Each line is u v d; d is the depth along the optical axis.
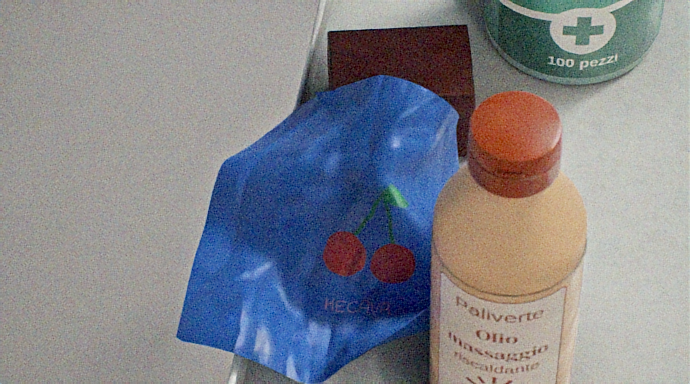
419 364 1.020
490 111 0.850
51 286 2.060
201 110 2.195
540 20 1.091
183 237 2.093
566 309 0.910
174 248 2.085
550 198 0.866
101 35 2.264
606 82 1.129
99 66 2.237
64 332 2.026
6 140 2.177
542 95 1.124
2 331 2.029
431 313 0.945
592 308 1.038
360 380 1.015
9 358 2.009
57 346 2.016
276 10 2.281
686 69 1.133
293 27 2.265
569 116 1.115
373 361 1.022
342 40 1.084
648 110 1.116
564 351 0.940
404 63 1.072
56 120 2.192
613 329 1.030
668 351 1.021
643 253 1.058
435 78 1.066
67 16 2.283
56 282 2.063
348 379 1.016
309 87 1.117
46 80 2.227
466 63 1.071
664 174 1.089
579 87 1.127
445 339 0.935
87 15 2.283
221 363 2.000
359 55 1.077
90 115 2.195
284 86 2.213
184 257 2.078
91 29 2.270
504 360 0.922
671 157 1.096
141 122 2.187
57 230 2.103
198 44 2.253
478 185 0.865
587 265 1.054
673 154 1.097
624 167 1.092
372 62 1.074
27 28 2.274
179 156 2.158
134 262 2.076
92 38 2.262
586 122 1.112
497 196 0.858
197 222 2.105
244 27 2.266
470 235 0.873
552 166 0.846
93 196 2.128
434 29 1.086
